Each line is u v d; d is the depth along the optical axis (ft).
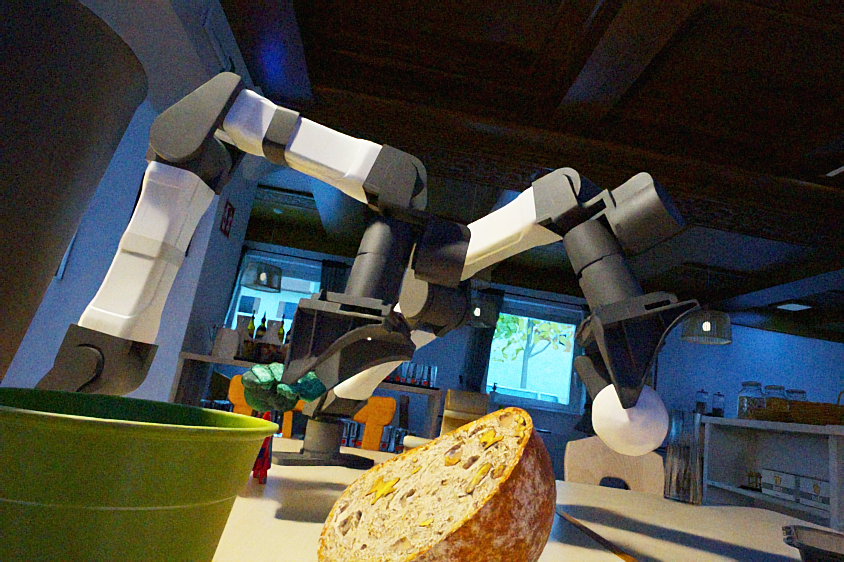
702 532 2.740
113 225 9.286
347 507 1.163
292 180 15.907
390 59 10.492
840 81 9.249
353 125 10.927
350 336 1.652
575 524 2.229
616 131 10.974
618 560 1.735
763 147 11.339
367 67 10.567
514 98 10.835
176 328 8.917
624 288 1.739
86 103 0.895
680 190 11.553
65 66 0.845
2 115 0.784
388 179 1.876
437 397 9.111
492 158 11.338
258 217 20.245
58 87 0.843
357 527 1.065
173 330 8.905
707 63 9.304
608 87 9.345
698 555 2.186
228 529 1.434
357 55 10.468
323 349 1.694
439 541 0.849
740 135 11.200
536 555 0.952
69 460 0.517
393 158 1.916
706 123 11.043
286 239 20.332
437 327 2.524
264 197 17.487
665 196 1.761
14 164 0.812
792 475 8.516
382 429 4.444
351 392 2.730
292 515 1.680
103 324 1.763
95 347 1.753
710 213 12.460
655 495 4.033
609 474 5.290
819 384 21.964
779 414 8.963
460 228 1.918
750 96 10.008
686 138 11.148
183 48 7.498
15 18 0.778
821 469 9.010
